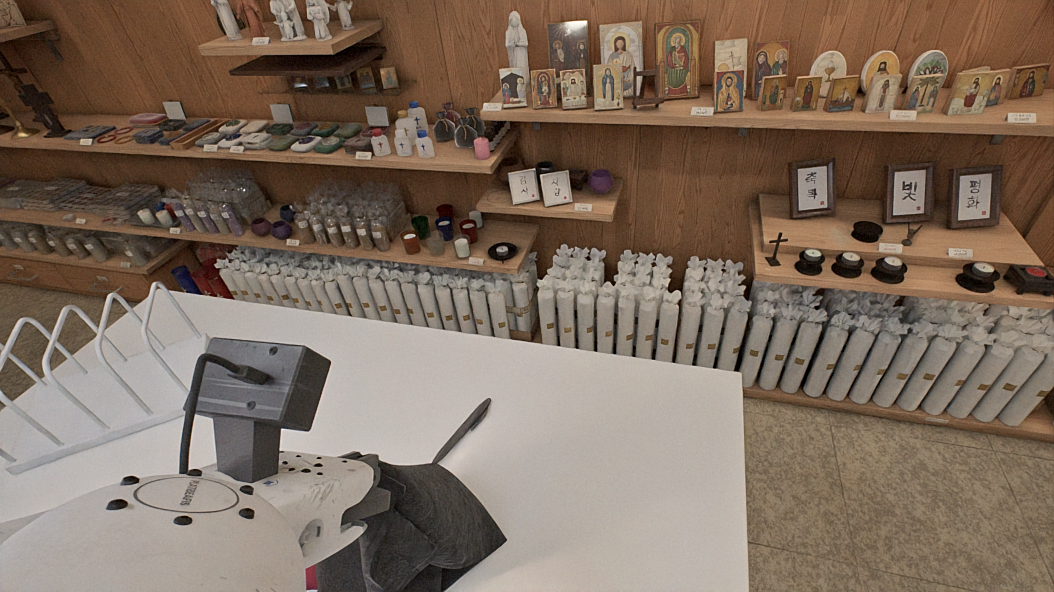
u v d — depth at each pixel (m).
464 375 0.788
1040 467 1.487
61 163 2.342
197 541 0.133
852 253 1.288
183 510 0.144
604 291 1.672
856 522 1.407
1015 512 1.396
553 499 0.622
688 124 1.268
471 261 1.702
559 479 0.642
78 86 2.014
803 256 1.305
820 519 1.421
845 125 1.177
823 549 1.360
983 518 1.390
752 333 1.588
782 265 1.339
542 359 0.801
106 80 1.957
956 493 1.448
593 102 1.378
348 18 1.434
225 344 0.307
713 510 0.597
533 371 0.783
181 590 0.114
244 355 0.302
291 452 0.370
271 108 1.756
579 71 1.323
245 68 1.500
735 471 0.632
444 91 1.625
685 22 1.290
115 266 2.273
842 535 1.384
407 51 1.572
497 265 1.682
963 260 1.257
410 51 1.569
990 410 1.529
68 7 1.790
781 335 1.554
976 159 1.355
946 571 1.297
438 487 0.520
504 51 1.495
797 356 1.593
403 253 1.779
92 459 0.720
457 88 1.607
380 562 0.461
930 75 1.130
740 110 1.247
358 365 0.822
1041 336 1.382
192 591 0.115
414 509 0.473
